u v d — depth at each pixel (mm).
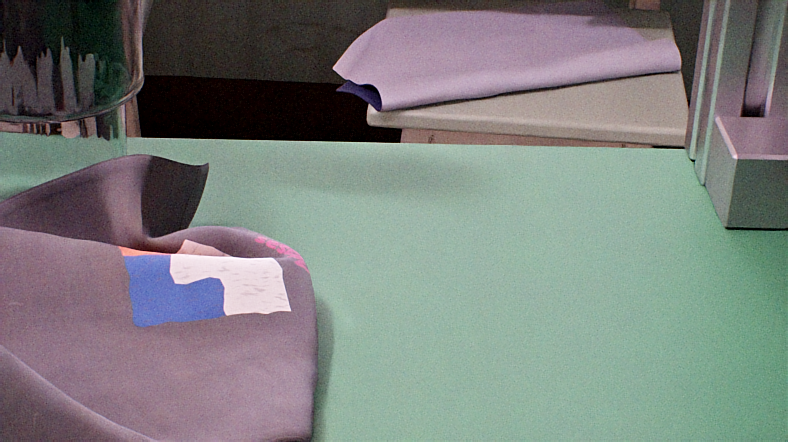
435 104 1639
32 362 578
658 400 608
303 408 572
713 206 742
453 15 1843
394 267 683
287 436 556
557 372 621
